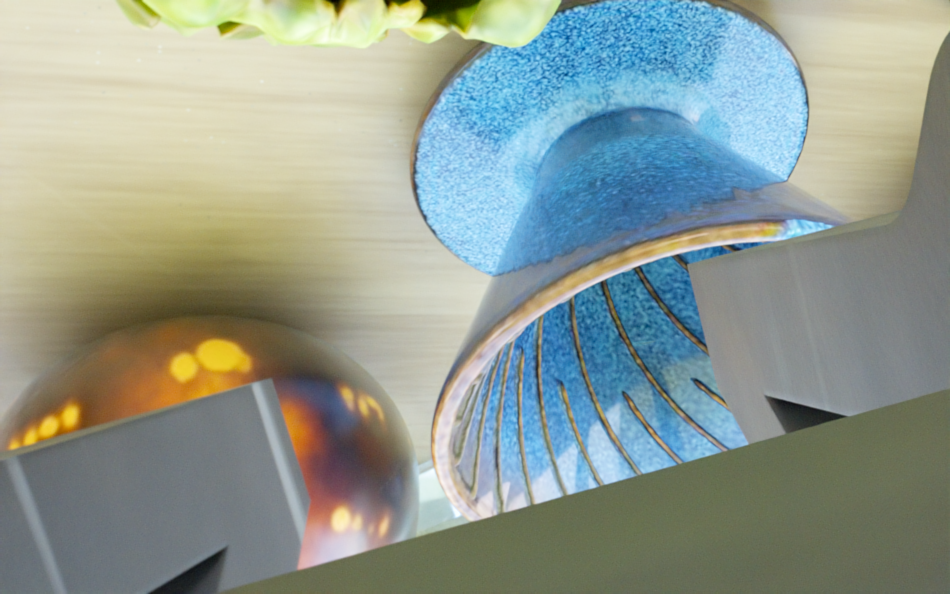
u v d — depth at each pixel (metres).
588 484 0.315
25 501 0.074
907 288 0.064
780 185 0.275
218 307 0.350
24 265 0.325
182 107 0.305
